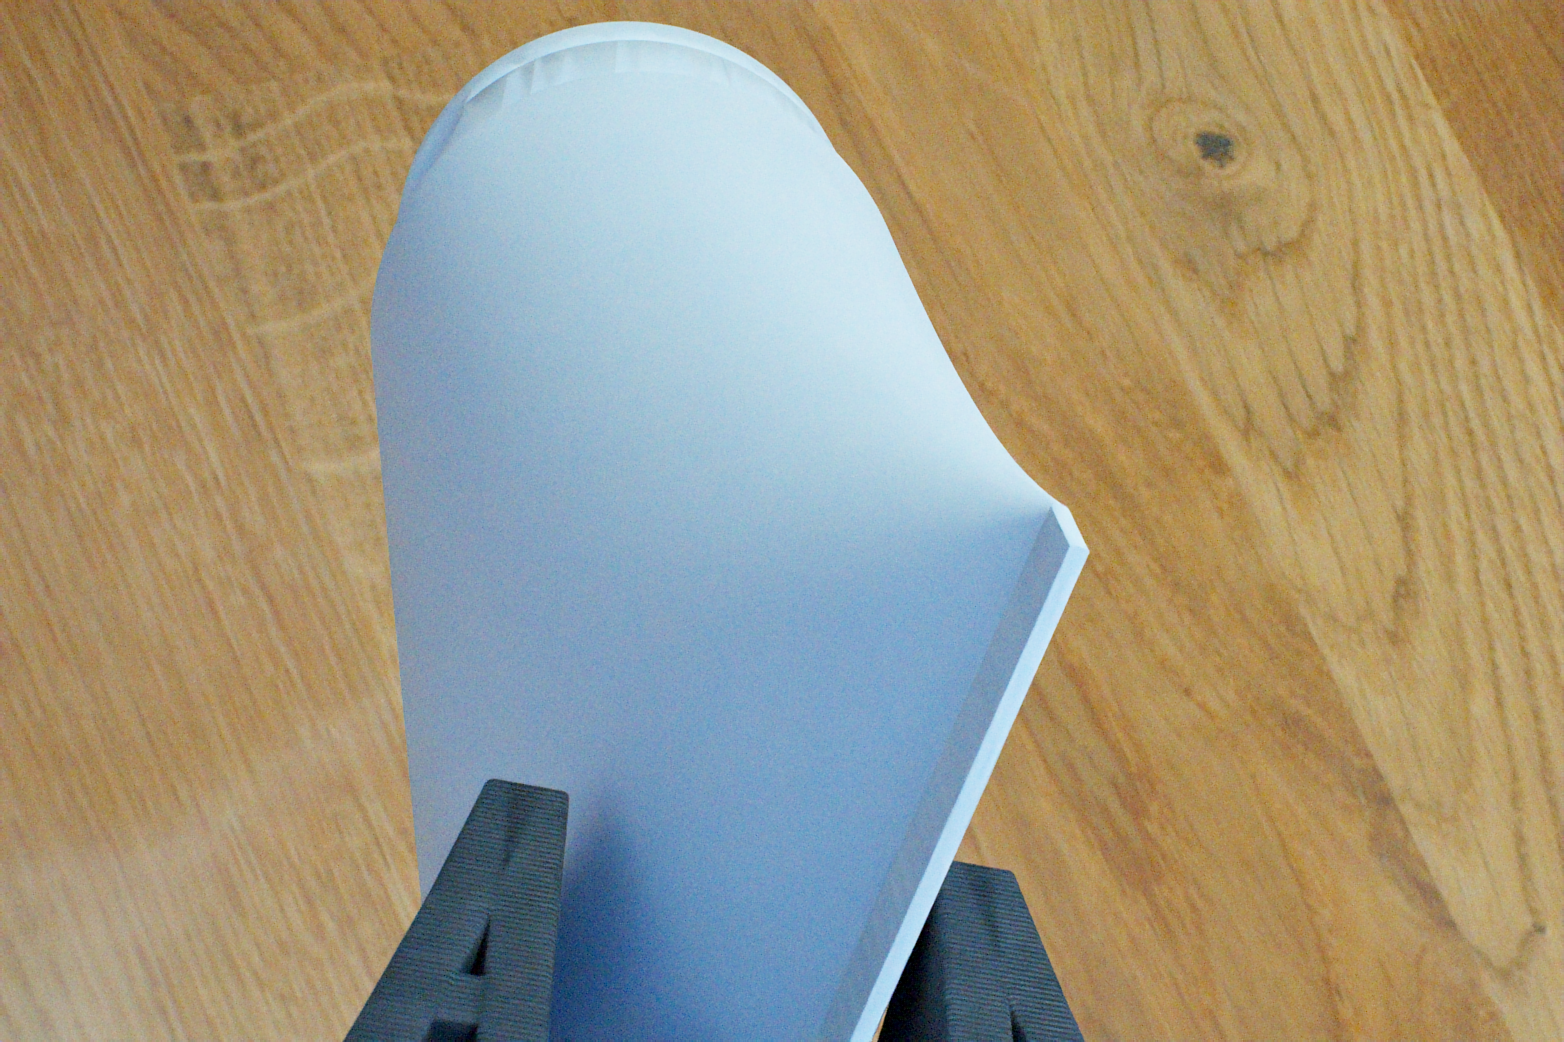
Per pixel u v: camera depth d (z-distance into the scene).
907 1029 0.170
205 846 0.615
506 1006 0.154
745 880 0.158
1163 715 0.688
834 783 0.154
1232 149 0.750
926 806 0.147
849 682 0.154
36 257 0.651
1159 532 0.705
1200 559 0.705
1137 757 0.682
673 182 0.224
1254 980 0.670
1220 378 0.725
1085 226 0.730
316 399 0.657
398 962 0.155
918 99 0.730
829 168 0.246
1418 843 0.694
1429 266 0.754
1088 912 0.665
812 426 0.170
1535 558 0.732
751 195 0.218
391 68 0.692
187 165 0.669
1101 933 0.664
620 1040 0.165
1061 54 0.746
